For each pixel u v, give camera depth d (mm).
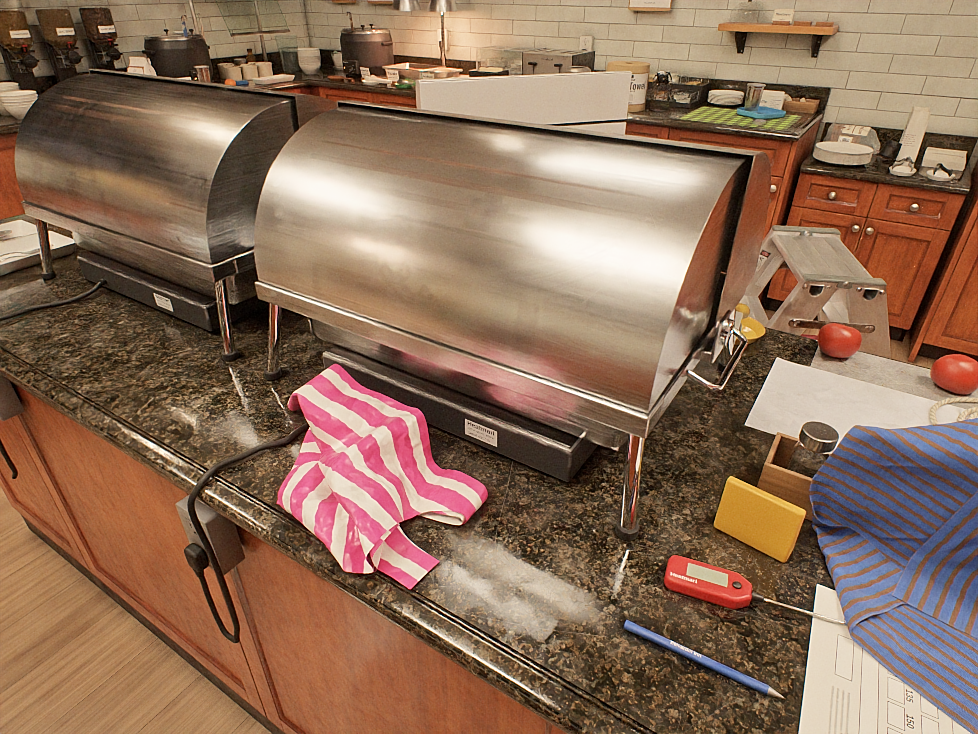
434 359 751
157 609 1447
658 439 844
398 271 740
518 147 732
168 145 965
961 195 2457
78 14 3276
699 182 622
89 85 1164
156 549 1226
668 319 584
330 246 792
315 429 798
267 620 1050
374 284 765
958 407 906
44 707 1438
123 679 1495
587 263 625
